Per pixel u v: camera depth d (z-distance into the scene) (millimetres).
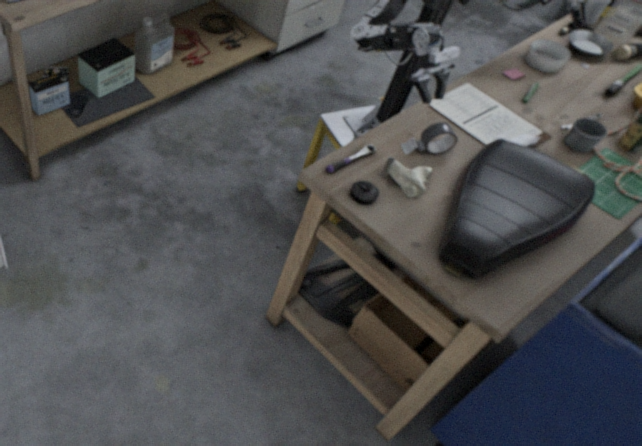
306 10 3400
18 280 2600
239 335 2436
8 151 3107
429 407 2249
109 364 2352
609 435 1493
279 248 2717
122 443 2158
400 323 2268
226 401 2259
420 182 1773
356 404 2255
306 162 2793
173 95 3402
